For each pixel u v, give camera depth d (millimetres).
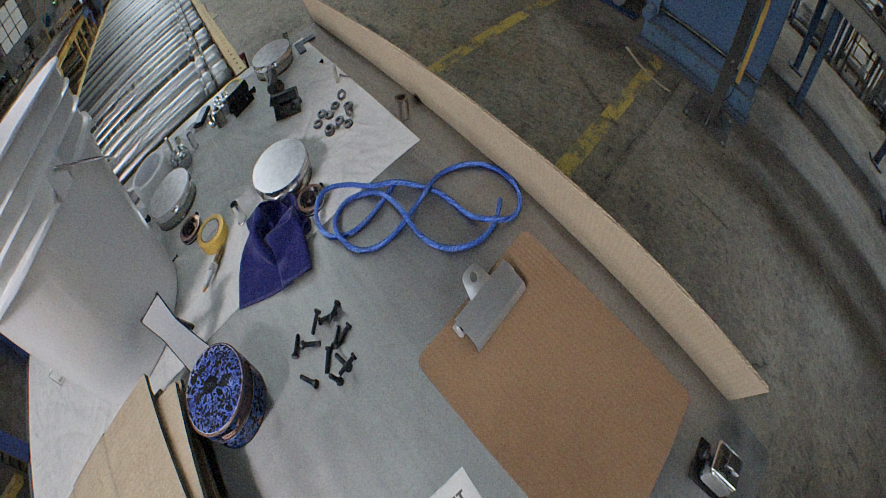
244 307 473
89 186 286
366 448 388
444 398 413
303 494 363
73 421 375
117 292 342
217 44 911
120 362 361
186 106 753
